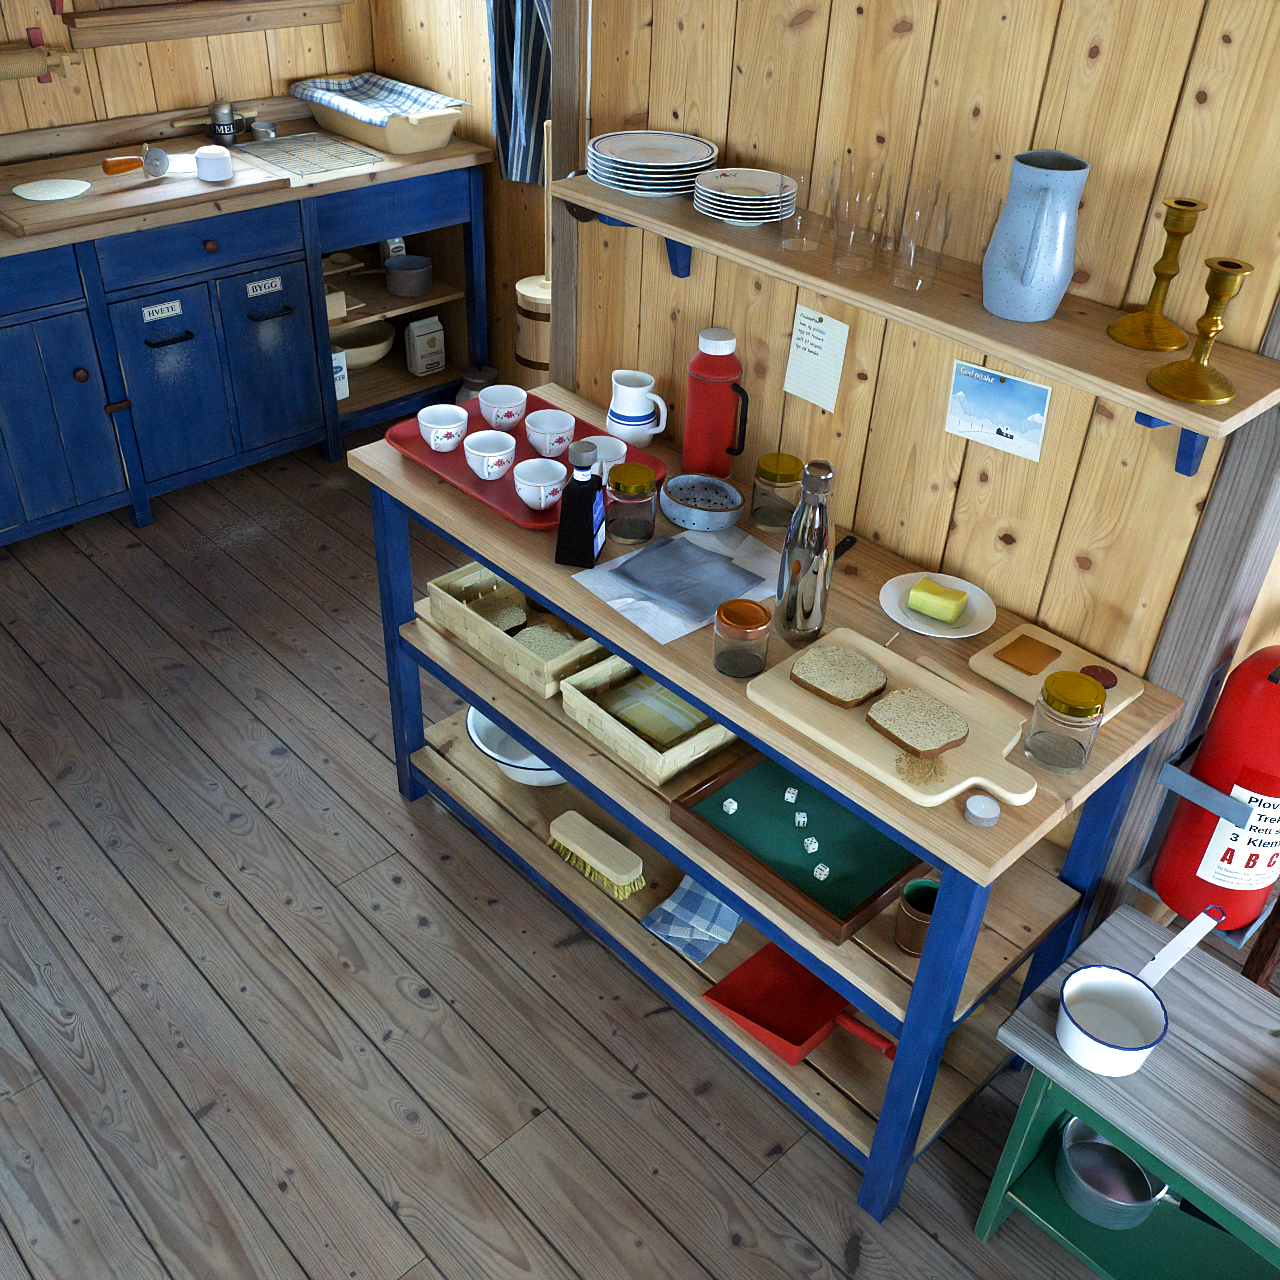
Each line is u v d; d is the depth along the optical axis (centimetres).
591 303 219.0
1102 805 171.7
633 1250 178.2
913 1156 181.6
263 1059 201.6
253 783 254.8
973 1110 199.1
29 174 310.5
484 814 231.5
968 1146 193.8
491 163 363.6
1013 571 174.3
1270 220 132.6
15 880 230.8
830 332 181.9
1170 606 159.6
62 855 236.4
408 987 214.4
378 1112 194.6
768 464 188.6
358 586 315.8
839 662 160.1
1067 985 155.2
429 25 360.9
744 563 184.6
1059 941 187.3
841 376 183.7
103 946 219.1
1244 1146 144.5
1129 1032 156.5
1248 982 164.3
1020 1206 172.2
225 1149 188.5
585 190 179.9
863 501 189.8
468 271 376.0
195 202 303.4
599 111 199.7
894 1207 184.2
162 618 301.0
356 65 383.6
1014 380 162.4
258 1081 198.2
